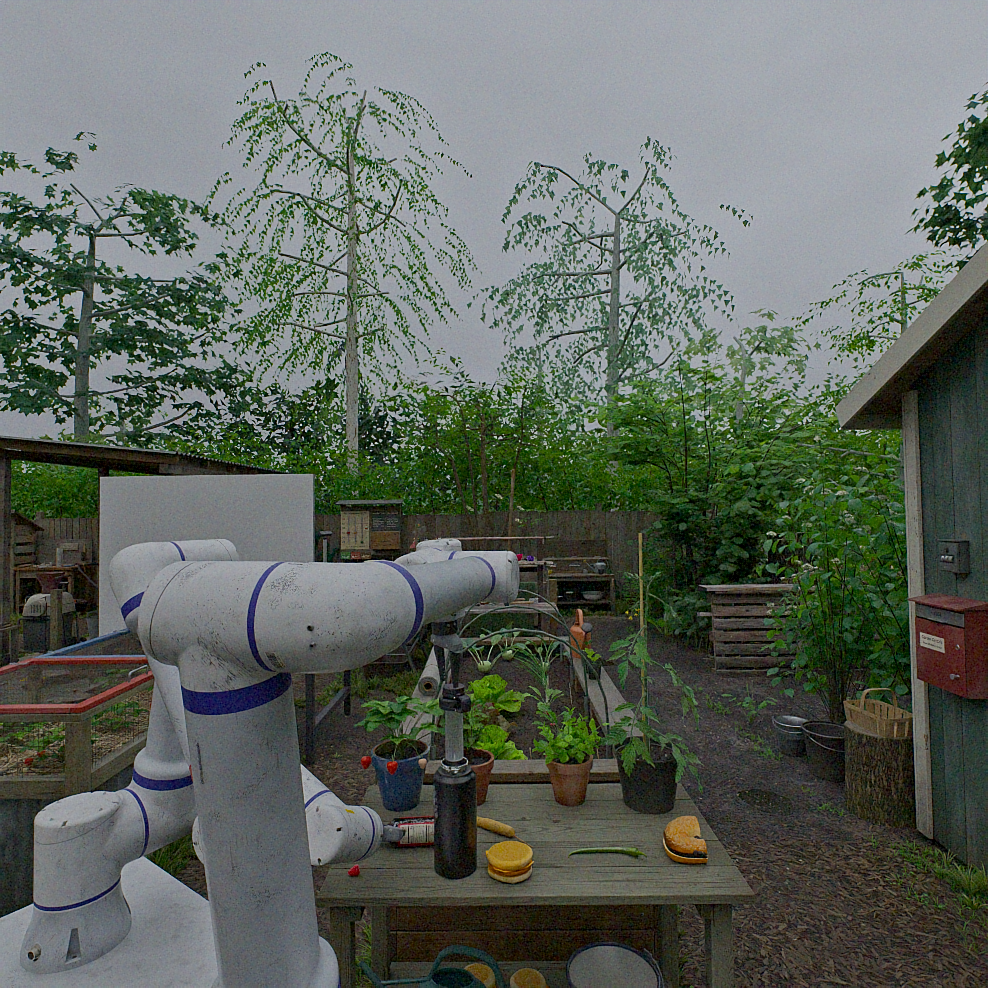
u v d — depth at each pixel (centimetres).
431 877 133.0
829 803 329.9
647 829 151.8
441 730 164.4
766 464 638.0
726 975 128.1
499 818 158.2
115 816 134.4
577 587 1016.6
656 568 905.5
